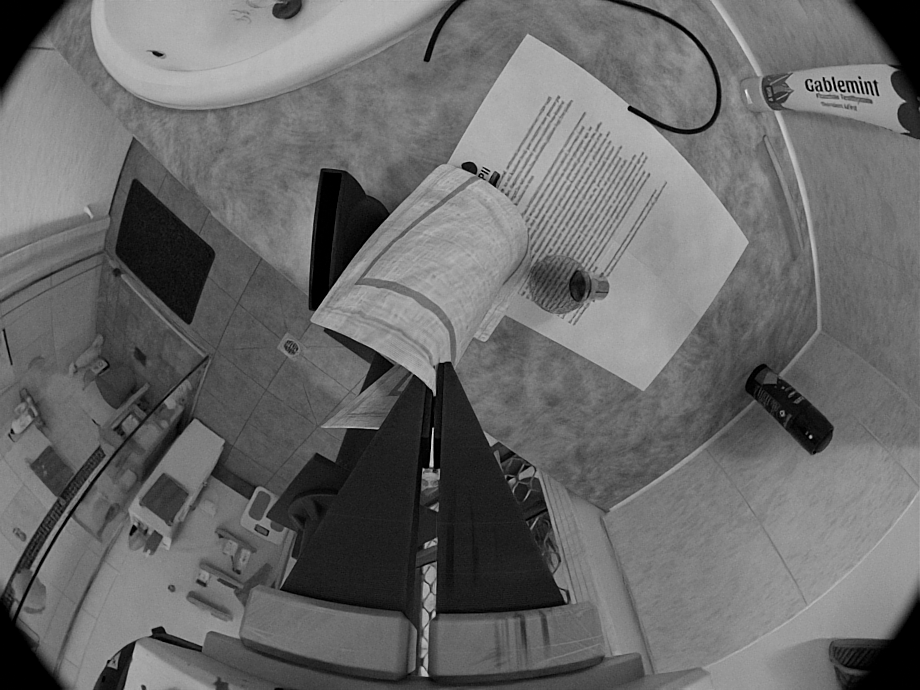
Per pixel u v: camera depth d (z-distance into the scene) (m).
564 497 0.515
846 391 0.207
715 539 0.275
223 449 1.429
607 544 0.404
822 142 0.119
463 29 0.147
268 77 0.141
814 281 0.243
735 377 0.313
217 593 0.969
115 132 0.500
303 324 1.079
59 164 0.328
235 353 1.126
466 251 0.139
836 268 0.194
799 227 0.207
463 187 0.175
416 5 0.125
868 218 0.110
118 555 0.661
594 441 0.345
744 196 0.202
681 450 0.375
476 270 0.136
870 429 0.153
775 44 0.088
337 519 0.052
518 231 0.182
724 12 0.103
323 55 0.139
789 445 0.258
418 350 0.097
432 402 0.091
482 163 0.199
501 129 0.187
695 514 0.322
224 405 1.266
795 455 0.243
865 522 0.107
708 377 0.308
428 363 0.095
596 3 0.128
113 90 0.109
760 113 0.155
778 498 0.234
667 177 0.200
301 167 0.192
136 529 0.775
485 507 0.057
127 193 0.722
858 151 0.082
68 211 0.485
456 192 0.173
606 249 0.233
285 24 0.189
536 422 0.322
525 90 0.172
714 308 0.262
